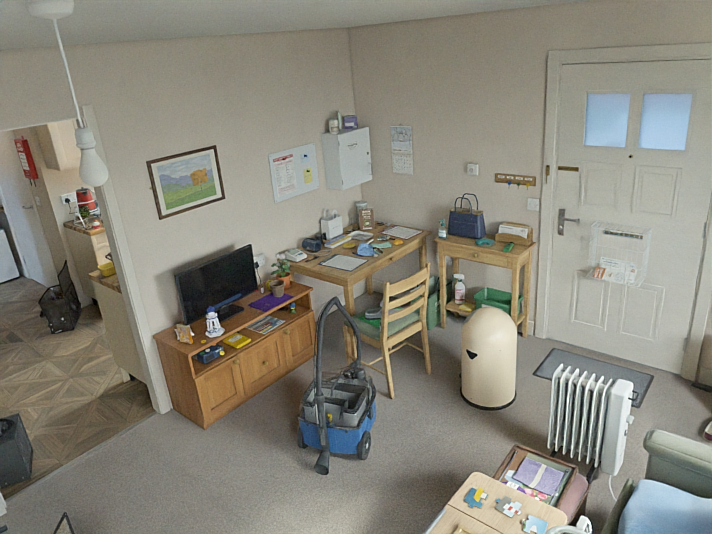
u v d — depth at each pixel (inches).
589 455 110.77
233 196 150.70
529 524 69.30
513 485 88.48
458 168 164.18
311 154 170.66
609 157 134.65
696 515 78.20
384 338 137.39
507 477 93.97
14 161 210.08
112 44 117.86
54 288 205.07
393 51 165.17
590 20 126.90
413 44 159.86
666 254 133.50
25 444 129.69
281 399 147.06
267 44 150.06
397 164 178.41
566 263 151.72
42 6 38.60
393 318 136.35
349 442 120.24
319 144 173.03
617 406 102.13
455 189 167.41
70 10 40.11
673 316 137.37
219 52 138.84
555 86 136.72
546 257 154.36
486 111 151.97
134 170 127.12
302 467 122.47
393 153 177.95
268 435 133.69
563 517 70.04
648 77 123.13
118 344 153.48
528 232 152.41
